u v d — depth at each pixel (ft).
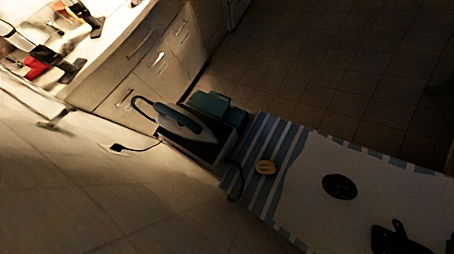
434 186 1.438
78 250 0.649
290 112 4.930
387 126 4.226
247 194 1.689
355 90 4.755
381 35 5.259
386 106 4.415
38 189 0.840
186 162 4.289
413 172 1.494
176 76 5.253
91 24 3.502
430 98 4.295
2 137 1.150
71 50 3.513
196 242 1.066
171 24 4.425
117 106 3.930
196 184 2.509
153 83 4.624
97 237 0.730
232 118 1.855
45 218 0.711
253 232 1.995
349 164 1.599
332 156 1.654
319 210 1.509
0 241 0.582
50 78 3.258
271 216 1.569
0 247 0.568
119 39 3.452
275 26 6.558
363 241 1.389
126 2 3.832
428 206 1.403
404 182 1.479
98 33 3.513
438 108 4.181
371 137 4.195
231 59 6.476
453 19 4.954
